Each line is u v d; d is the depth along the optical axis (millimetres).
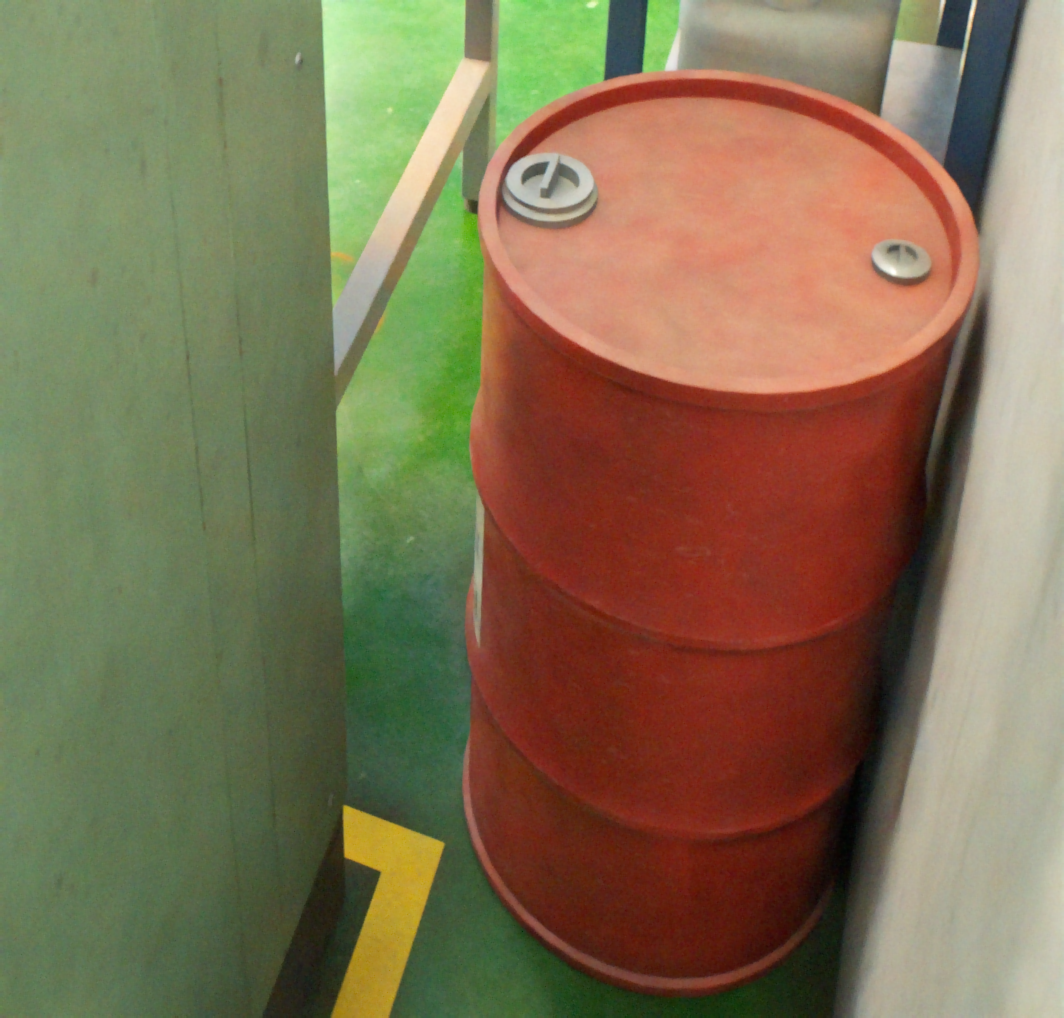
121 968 913
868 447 1030
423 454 1878
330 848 1364
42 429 708
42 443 710
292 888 1247
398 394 1963
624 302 1094
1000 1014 589
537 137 1248
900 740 1168
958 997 694
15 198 651
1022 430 808
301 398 1061
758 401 990
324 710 1250
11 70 631
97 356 750
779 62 1324
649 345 1058
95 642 802
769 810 1212
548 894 1358
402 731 1584
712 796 1204
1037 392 777
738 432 1014
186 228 827
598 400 1058
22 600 716
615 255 1135
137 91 744
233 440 947
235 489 965
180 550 894
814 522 1054
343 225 2245
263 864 1158
